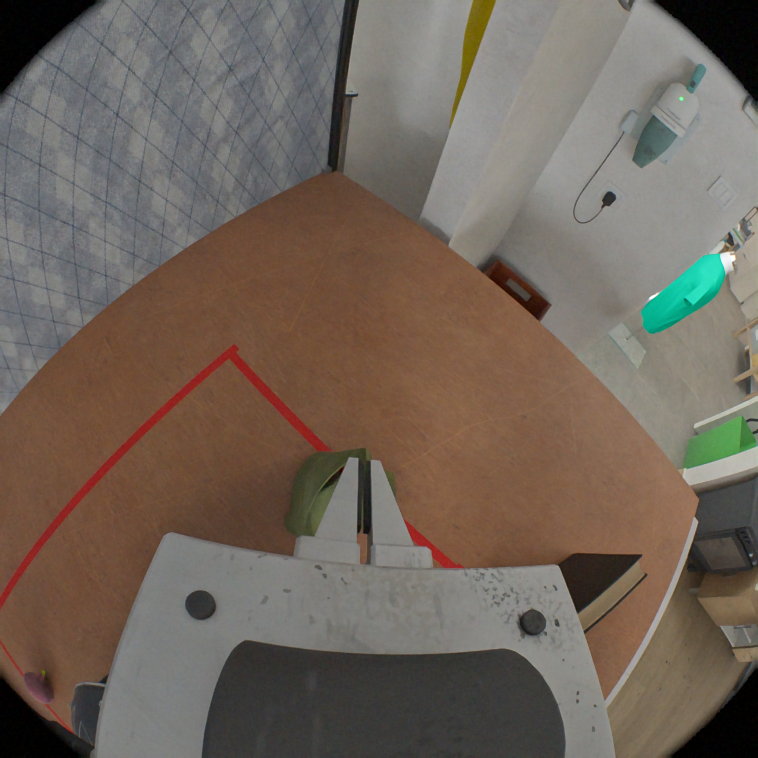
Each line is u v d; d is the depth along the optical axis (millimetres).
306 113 573
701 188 585
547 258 1199
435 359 605
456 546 487
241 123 486
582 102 673
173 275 588
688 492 592
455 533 495
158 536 420
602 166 795
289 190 722
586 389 640
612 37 402
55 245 361
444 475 528
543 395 615
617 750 741
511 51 351
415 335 617
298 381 549
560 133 761
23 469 396
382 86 1083
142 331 535
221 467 477
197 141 449
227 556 63
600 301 1143
